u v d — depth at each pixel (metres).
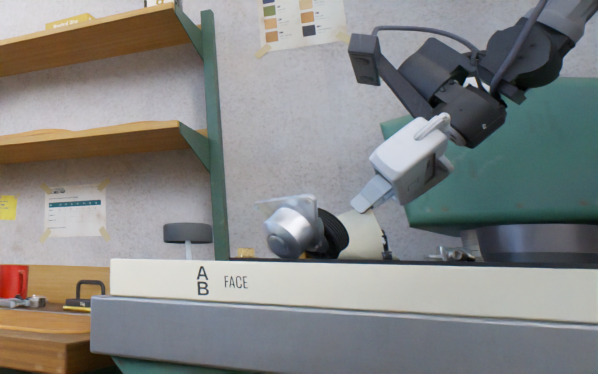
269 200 0.682
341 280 0.530
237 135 1.496
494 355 0.452
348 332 0.508
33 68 1.856
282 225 0.636
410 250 1.221
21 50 1.707
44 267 1.643
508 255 0.508
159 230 1.532
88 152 1.608
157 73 1.679
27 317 1.020
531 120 0.842
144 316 0.609
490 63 0.642
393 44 1.362
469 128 0.646
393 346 0.488
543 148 0.824
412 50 1.336
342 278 0.530
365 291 0.517
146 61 1.712
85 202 1.676
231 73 1.557
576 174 0.791
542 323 0.443
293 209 0.653
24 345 0.741
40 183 1.783
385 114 1.326
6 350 0.753
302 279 0.547
